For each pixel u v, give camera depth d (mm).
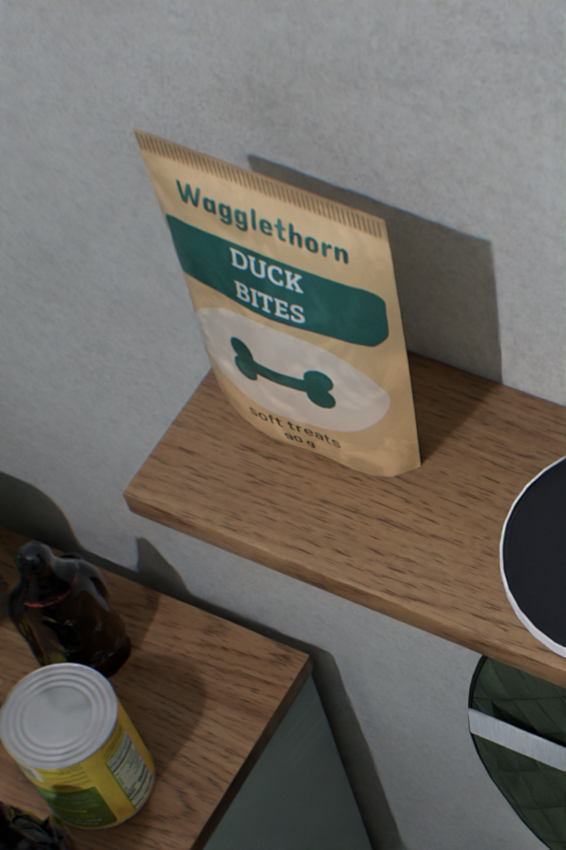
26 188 872
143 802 1135
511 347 792
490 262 744
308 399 757
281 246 687
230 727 1163
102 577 1129
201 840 1132
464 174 701
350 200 753
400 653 1166
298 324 717
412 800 1424
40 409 1097
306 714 1242
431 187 719
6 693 1185
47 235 903
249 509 791
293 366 739
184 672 1186
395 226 754
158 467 806
